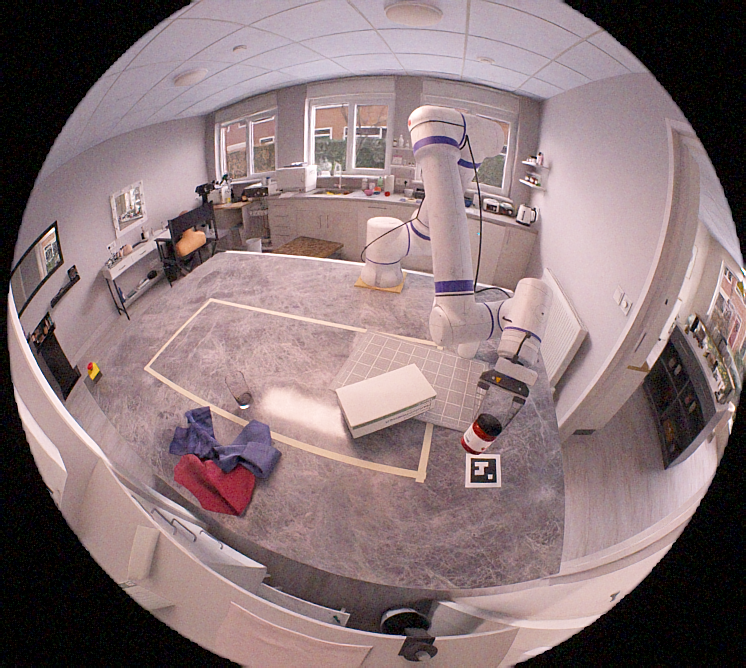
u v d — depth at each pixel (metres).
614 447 1.263
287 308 1.070
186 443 0.537
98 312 1.902
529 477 0.525
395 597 0.713
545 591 0.409
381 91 2.254
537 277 2.306
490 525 0.434
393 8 0.530
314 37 0.957
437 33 0.853
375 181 3.049
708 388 0.515
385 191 2.945
